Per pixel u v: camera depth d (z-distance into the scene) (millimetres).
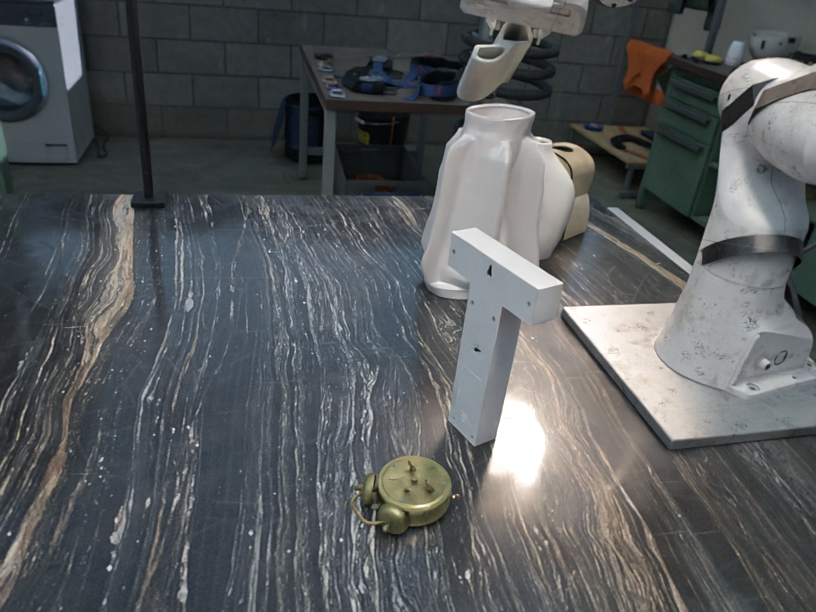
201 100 4106
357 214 1271
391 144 4003
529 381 842
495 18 1053
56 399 726
